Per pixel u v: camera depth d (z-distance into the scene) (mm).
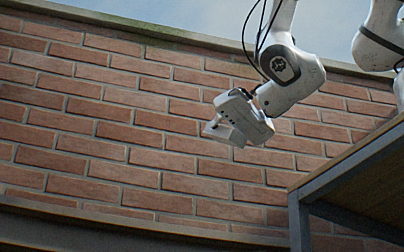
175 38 2237
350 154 1036
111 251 1137
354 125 2209
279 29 1551
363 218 1180
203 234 1202
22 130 1755
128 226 1162
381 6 1308
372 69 1335
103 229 1167
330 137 2128
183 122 1980
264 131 1561
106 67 2052
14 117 1779
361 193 1128
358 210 1173
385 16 1301
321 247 1778
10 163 1662
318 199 1128
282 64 1444
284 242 1244
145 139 1881
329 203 1142
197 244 1209
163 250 1175
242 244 1221
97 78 2002
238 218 1773
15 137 1729
